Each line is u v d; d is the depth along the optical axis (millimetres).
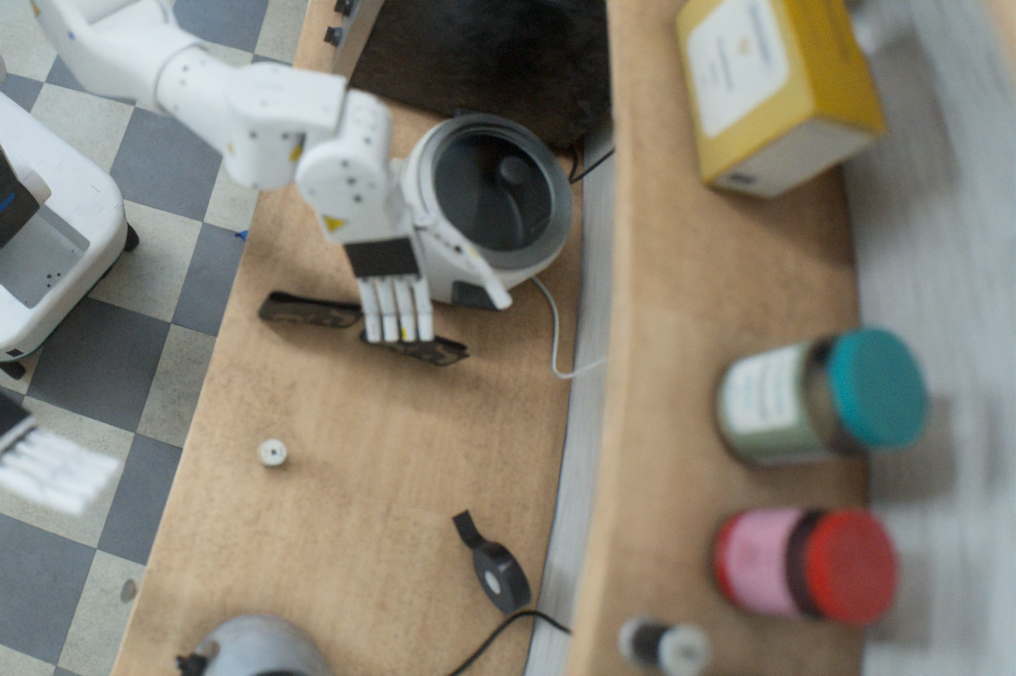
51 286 1597
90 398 1686
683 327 396
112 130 2026
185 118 671
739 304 400
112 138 2014
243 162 622
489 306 747
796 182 402
